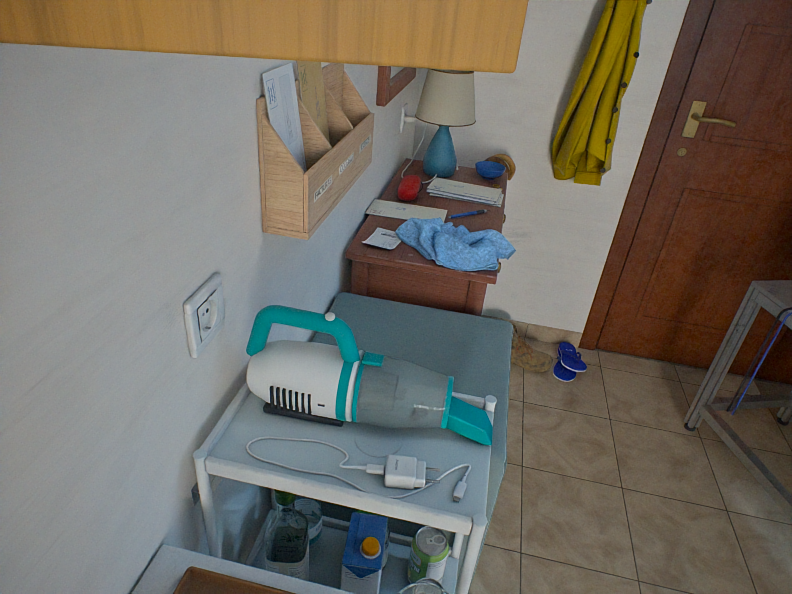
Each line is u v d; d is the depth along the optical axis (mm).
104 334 521
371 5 270
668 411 2191
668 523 1740
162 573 667
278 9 265
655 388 2308
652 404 2220
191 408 722
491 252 1314
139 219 542
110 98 472
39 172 412
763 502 1841
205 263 690
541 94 2012
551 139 2084
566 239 2271
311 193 812
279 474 693
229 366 819
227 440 749
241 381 875
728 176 2020
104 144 475
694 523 1747
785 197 2015
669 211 2128
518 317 2507
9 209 392
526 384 2264
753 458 1818
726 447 2046
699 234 2148
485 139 2136
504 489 1802
